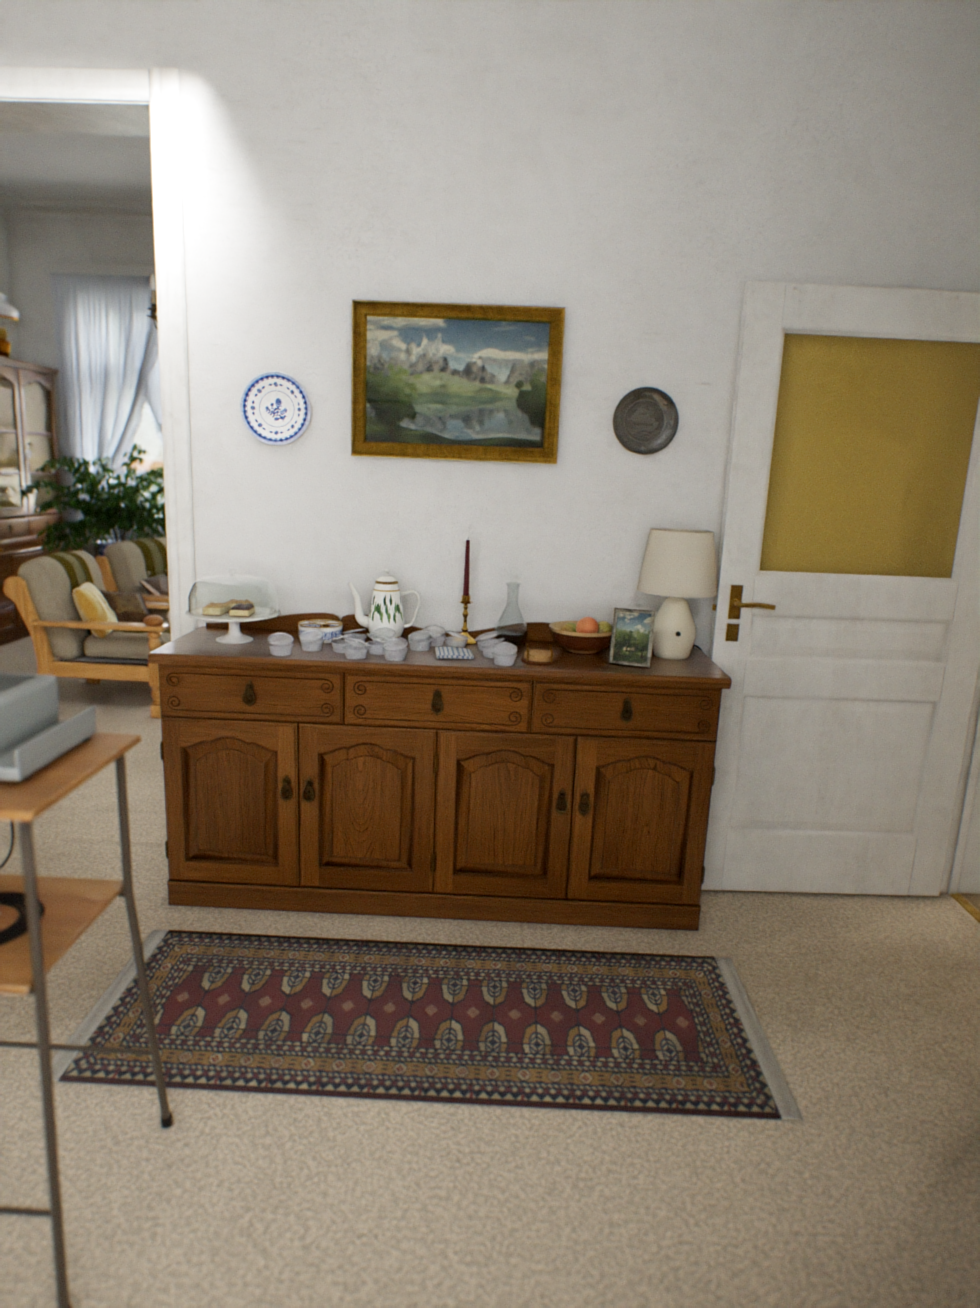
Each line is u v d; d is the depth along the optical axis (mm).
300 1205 1647
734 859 2953
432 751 2603
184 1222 1598
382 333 2736
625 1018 2254
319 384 2805
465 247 2702
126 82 2606
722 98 2591
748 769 2886
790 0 2529
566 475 2850
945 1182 1760
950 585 2750
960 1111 1965
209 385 2814
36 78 2609
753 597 2751
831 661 2803
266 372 2778
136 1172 1706
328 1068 2020
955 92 2571
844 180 2633
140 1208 1624
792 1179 1755
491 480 2860
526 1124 1879
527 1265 1541
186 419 2825
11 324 7120
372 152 2648
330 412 2824
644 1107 1935
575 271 2710
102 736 1584
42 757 1393
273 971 2399
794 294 2549
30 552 6576
